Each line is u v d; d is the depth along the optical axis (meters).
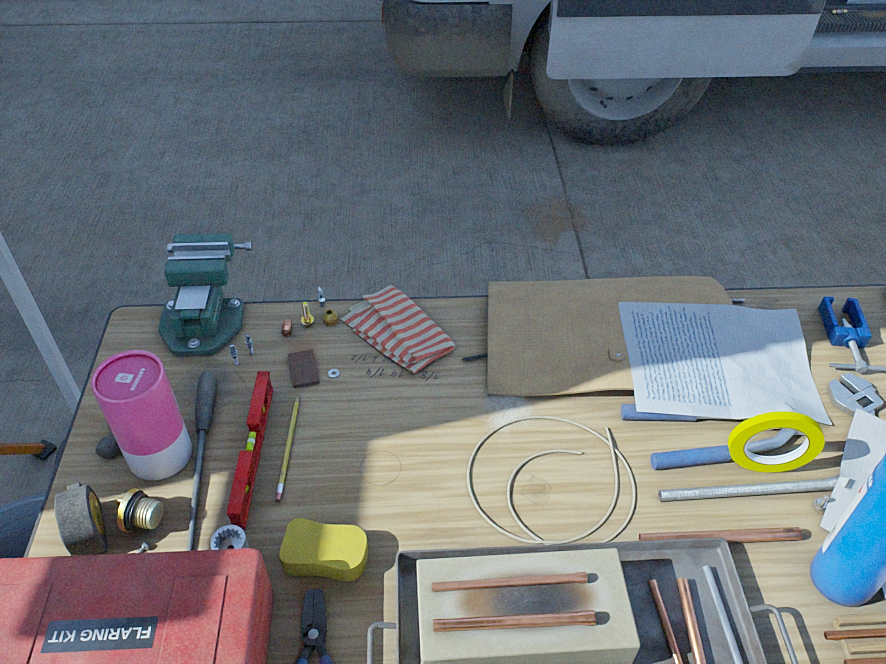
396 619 0.887
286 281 2.407
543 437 1.094
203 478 1.042
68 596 0.818
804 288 1.314
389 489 1.033
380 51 3.447
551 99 2.772
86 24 3.606
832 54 2.713
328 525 0.961
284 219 2.618
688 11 2.340
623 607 0.854
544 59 2.667
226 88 3.210
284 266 2.455
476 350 1.207
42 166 2.814
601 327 1.207
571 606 0.853
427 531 0.991
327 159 2.865
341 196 2.710
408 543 0.979
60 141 2.927
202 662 0.771
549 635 0.831
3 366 2.155
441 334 1.210
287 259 2.478
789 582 0.949
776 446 1.073
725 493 1.021
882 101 3.198
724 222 2.634
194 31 3.560
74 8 3.711
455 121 3.055
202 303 1.181
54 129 2.983
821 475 1.056
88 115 3.055
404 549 0.973
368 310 1.259
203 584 0.827
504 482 1.043
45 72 3.285
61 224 2.586
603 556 0.895
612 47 2.427
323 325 1.241
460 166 2.844
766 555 0.973
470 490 1.029
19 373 2.138
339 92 3.199
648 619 0.912
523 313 1.237
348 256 2.491
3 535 1.467
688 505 1.021
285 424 1.105
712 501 1.026
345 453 1.072
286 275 2.426
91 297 2.348
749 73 2.523
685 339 1.192
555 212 2.661
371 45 3.486
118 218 2.612
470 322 1.249
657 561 0.963
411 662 0.875
